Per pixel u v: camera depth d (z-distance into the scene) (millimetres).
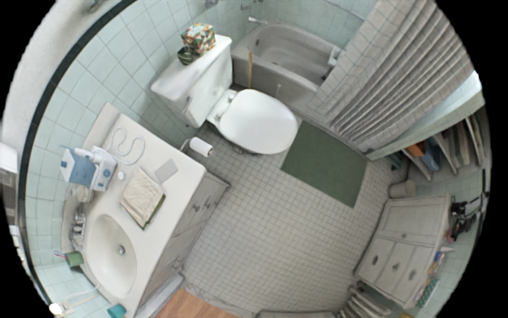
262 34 1270
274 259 1161
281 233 1210
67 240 375
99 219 487
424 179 940
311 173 1301
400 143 853
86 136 439
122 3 243
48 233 252
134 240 450
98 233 503
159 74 684
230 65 889
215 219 1246
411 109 544
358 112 923
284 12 1107
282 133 927
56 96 225
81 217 437
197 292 1087
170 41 603
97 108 444
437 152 783
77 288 274
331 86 891
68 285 228
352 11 690
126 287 462
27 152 144
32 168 179
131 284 480
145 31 440
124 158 517
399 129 742
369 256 984
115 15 261
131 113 650
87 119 416
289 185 1292
